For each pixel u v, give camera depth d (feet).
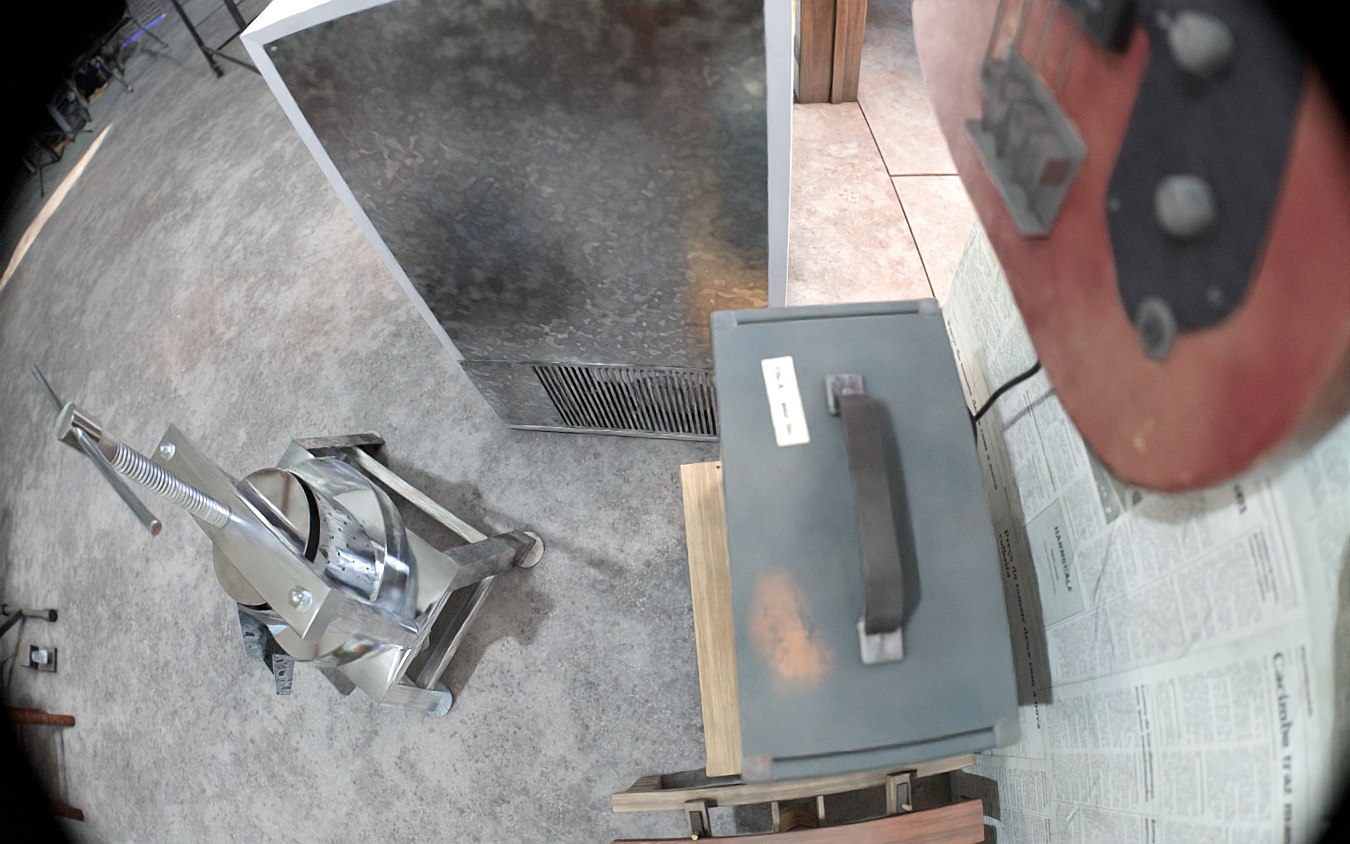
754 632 1.381
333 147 1.762
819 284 4.057
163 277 4.998
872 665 1.328
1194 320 0.542
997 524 2.199
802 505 1.482
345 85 1.521
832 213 4.287
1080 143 0.684
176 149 6.149
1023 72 0.768
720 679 2.388
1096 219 0.709
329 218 4.852
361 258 4.583
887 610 1.277
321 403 4.079
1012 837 1.995
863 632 1.333
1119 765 1.309
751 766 1.266
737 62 1.450
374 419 3.977
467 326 2.782
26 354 5.129
